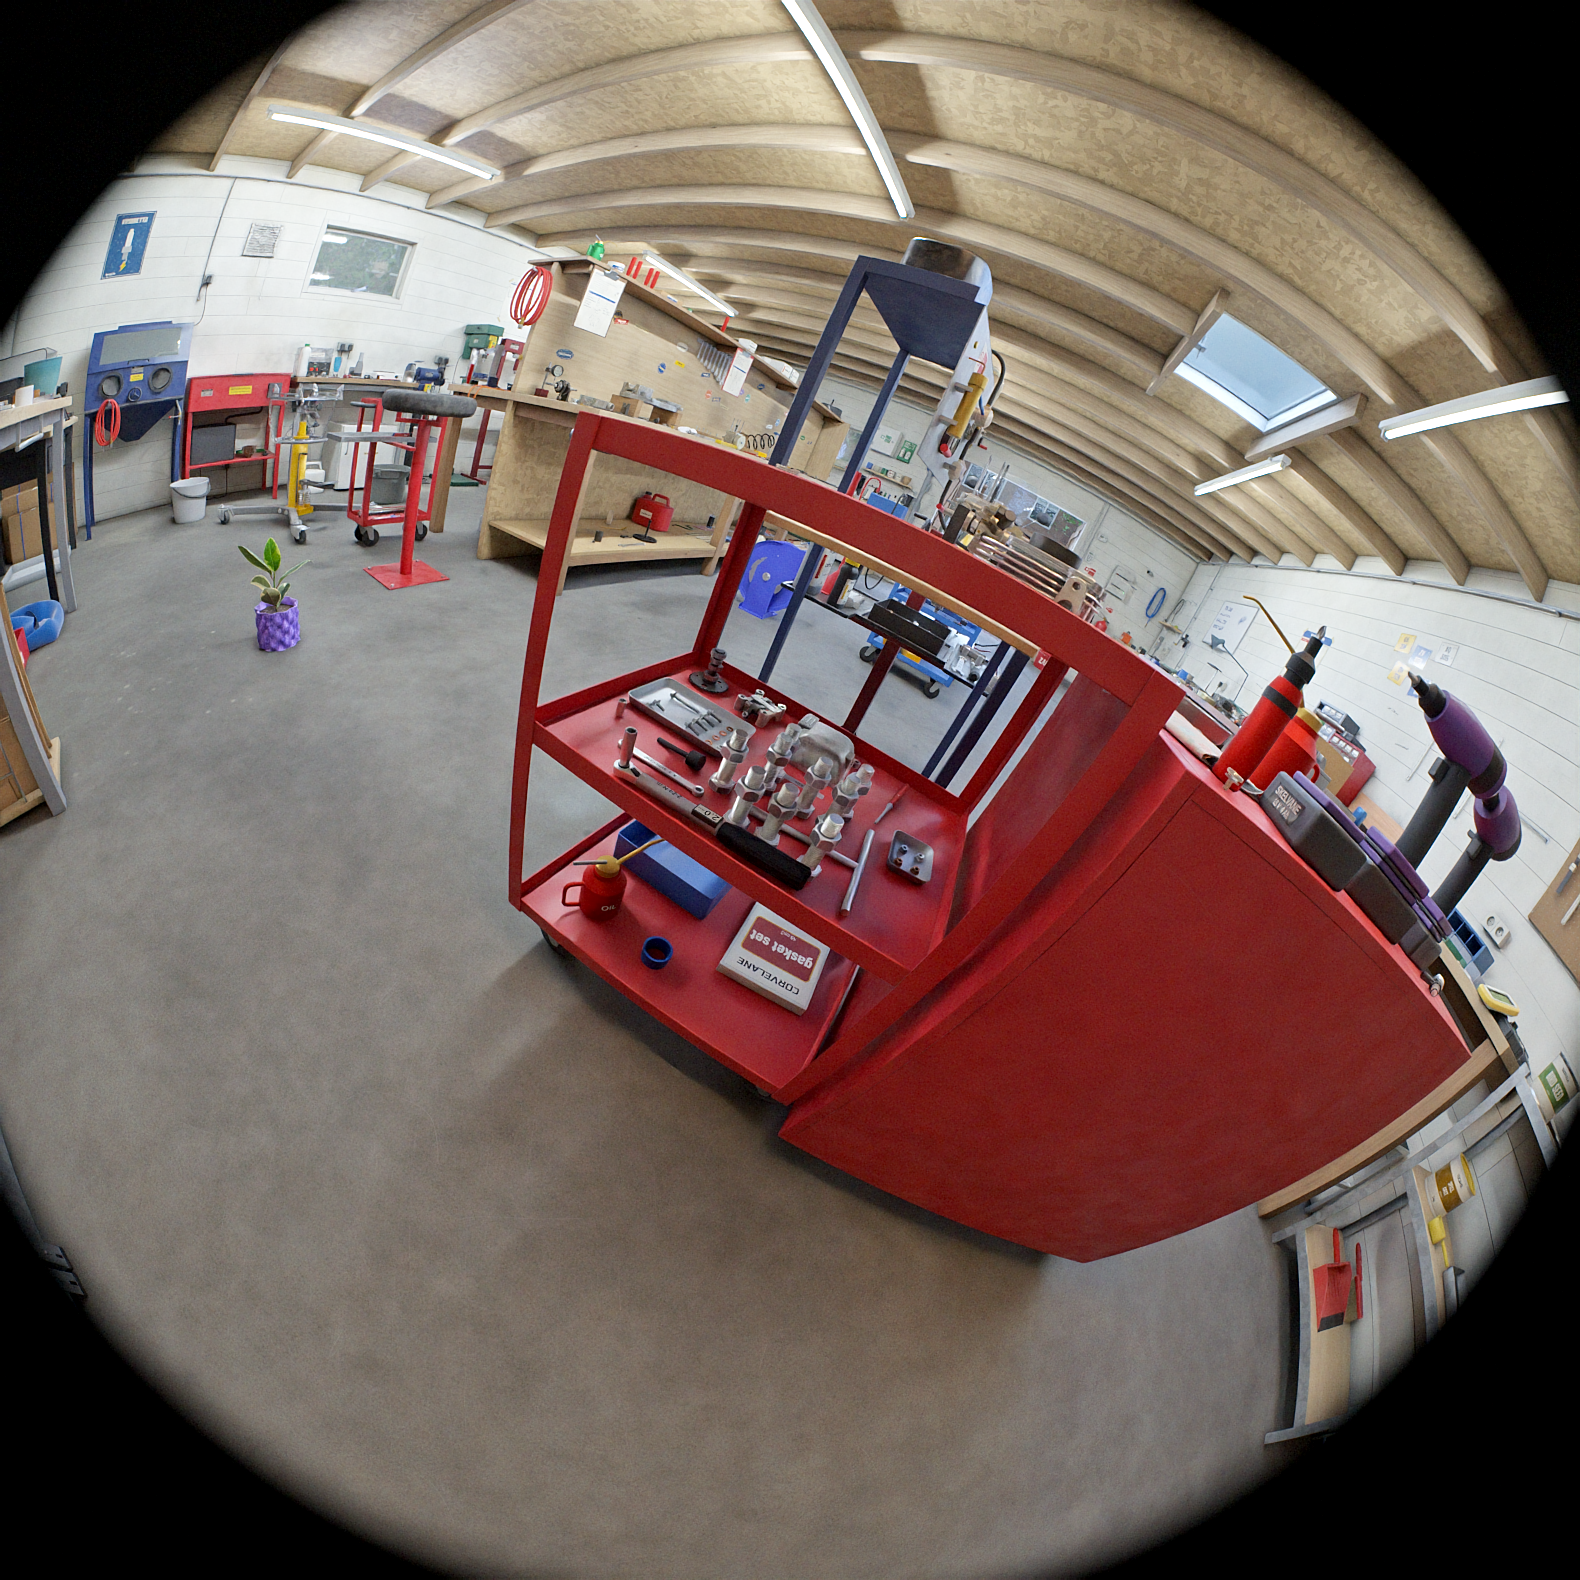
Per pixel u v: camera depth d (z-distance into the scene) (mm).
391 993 664
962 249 531
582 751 612
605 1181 578
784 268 2697
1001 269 1704
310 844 787
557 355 1847
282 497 2207
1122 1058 355
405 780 1037
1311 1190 538
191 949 489
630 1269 475
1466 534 652
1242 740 289
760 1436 284
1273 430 1484
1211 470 2484
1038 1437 255
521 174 1430
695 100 885
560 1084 680
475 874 934
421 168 1246
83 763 507
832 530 351
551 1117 630
